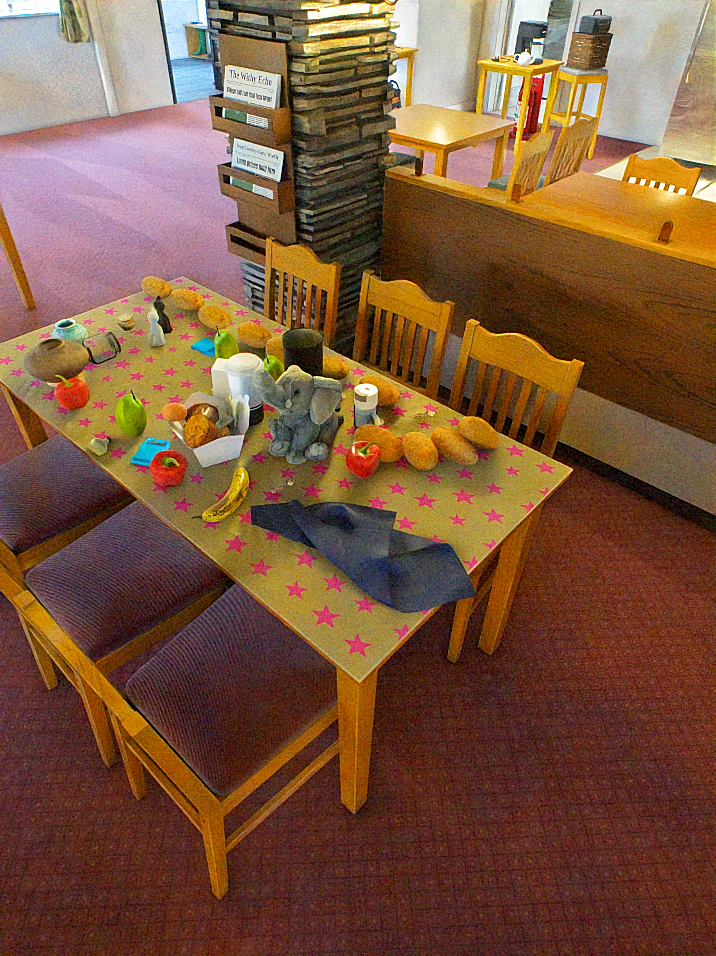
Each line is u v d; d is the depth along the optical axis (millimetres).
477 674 1884
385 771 1666
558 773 1666
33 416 1966
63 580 1559
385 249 2742
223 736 1264
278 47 2088
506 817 1583
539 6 7306
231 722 1283
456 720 1774
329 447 1485
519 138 6006
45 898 1441
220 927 1403
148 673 1375
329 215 2496
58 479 1830
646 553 2258
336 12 2081
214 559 1248
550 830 1561
